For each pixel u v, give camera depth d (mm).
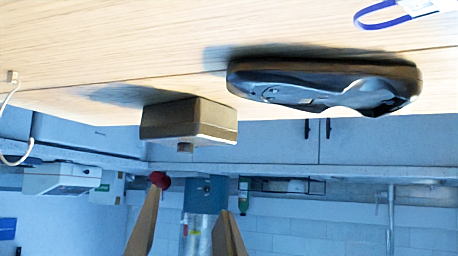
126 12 180
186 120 323
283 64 218
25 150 1265
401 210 1838
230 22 184
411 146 1371
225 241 121
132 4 172
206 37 203
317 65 216
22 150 1255
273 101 267
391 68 217
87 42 220
